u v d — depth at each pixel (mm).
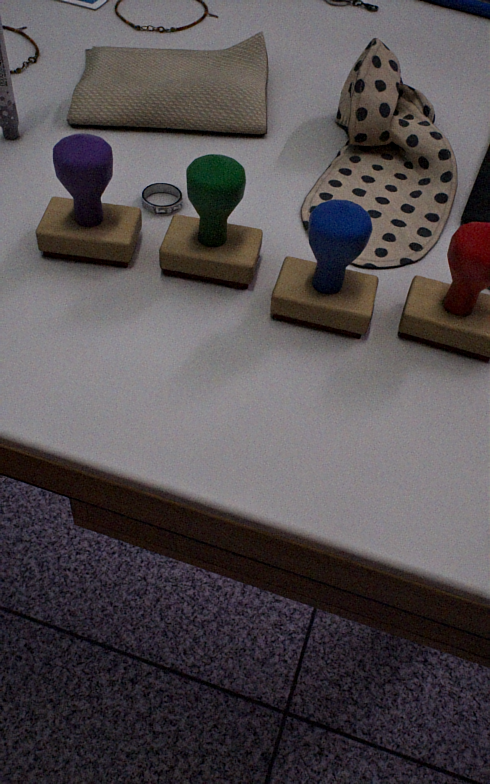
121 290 351
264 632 1014
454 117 480
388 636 1024
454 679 993
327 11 570
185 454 293
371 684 980
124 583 1044
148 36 520
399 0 593
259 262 372
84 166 321
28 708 927
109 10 542
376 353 337
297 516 279
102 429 298
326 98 483
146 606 1025
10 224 376
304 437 303
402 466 297
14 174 404
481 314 335
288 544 281
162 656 982
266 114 447
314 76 501
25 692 940
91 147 323
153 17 540
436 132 425
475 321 331
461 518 284
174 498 285
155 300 348
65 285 350
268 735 929
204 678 968
